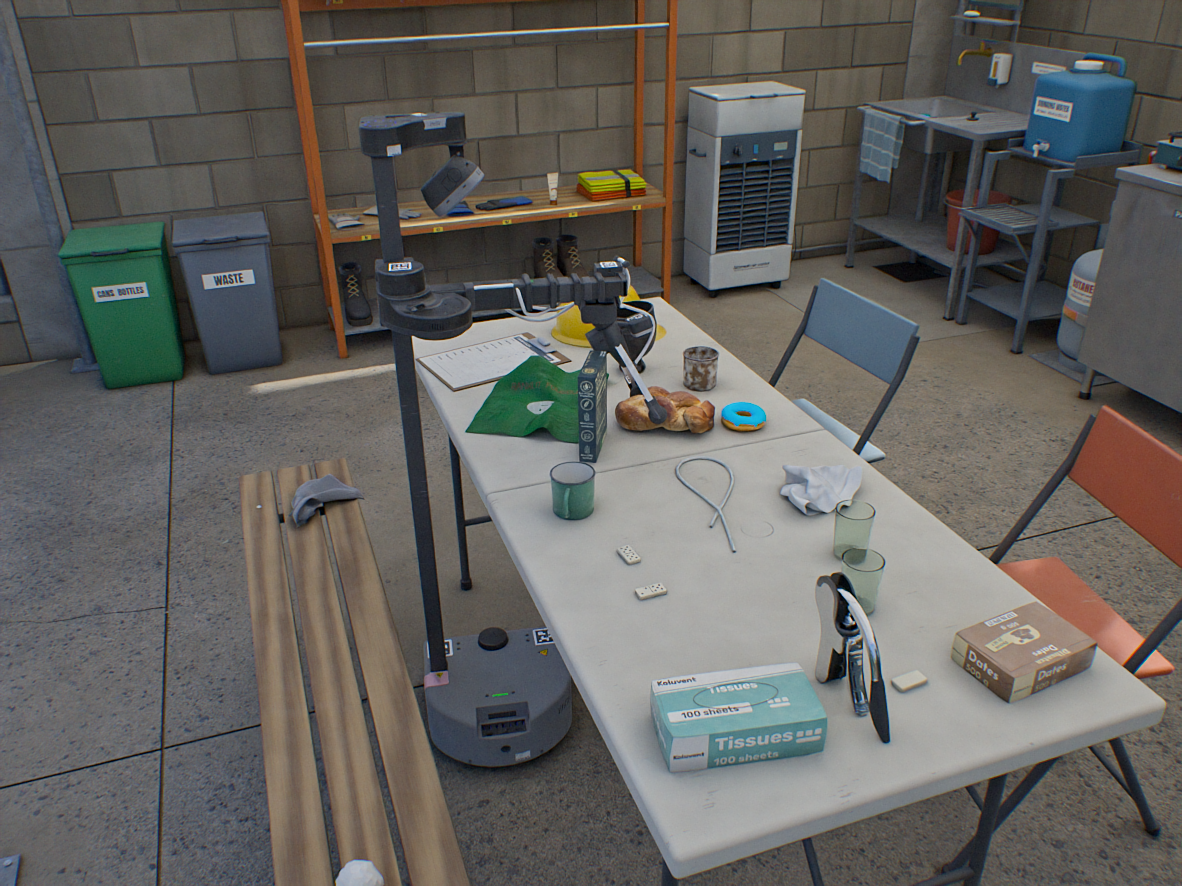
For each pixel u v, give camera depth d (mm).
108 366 4112
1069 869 2017
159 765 2307
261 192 4432
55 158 4103
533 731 2235
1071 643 1429
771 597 1614
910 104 5044
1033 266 4139
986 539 3069
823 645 1408
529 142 4734
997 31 4987
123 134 4146
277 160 4394
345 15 4227
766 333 4587
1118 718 1367
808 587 1636
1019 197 5042
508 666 2350
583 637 1533
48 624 2777
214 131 4256
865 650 1495
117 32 3979
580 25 4572
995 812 1680
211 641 2699
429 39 3946
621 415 2118
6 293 4335
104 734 2398
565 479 1870
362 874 1416
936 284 5140
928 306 4860
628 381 2196
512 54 4528
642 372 2409
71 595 2895
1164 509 1846
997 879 1999
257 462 3583
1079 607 2019
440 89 4491
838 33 5013
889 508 1846
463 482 3432
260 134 4324
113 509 3313
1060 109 4019
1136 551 2999
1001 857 2045
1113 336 3688
